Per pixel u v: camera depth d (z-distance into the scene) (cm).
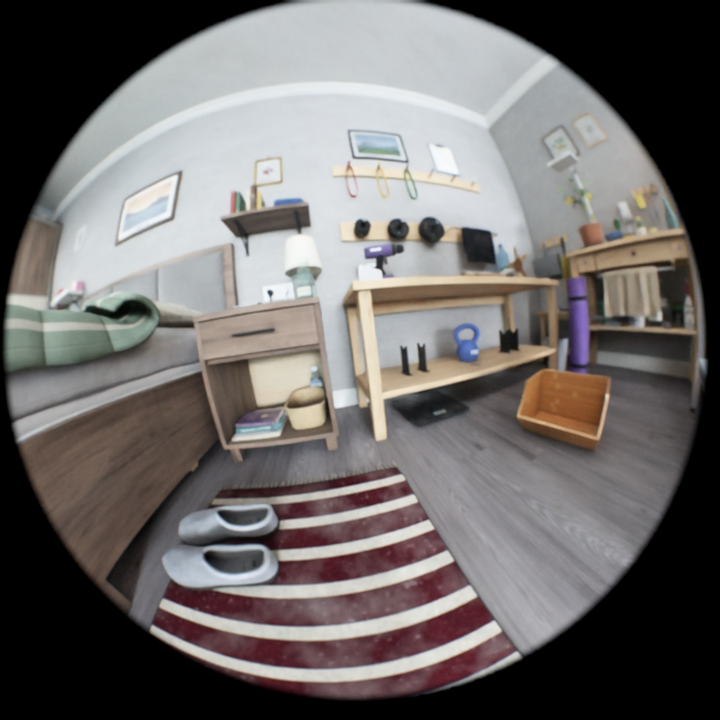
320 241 100.4
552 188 87.1
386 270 107.7
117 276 77.9
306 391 90.8
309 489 47.5
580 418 44.8
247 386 88.3
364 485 47.4
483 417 71.3
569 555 11.6
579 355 68.4
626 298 44.0
